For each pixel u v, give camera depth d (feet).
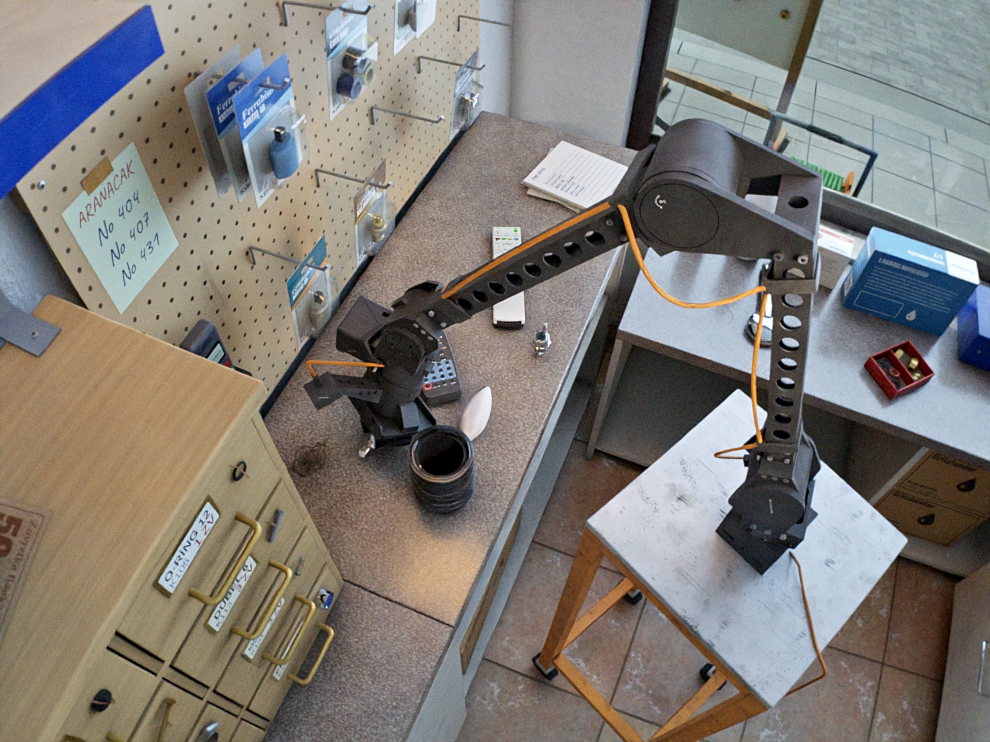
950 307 4.653
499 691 5.362
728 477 3.065
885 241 4.590
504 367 3.497
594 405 6.872
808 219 1.584
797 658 2.603
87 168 1.814
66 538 1.416
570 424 6.376
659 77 5.125
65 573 1.371
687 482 3.052
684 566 2.834
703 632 2.677
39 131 0.785
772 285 1.784
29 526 1.424
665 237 1.722
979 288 4.773
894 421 4.483
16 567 1.367
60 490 1.481
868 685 5.301
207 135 2.127
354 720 2.561
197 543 1.629
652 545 2.888
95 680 1.361
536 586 5.859
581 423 6.757
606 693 5.350
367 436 3.272
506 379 3.457
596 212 1.765
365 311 2.873
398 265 3.876
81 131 1.740
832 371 4.713
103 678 1.389
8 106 0.744
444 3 3.588
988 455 4.324
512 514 4.539
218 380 1.657
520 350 3.556
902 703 5.190
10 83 0.777
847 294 4.979
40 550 1.397
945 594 5.722
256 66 2.098
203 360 1.690
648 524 2.941
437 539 2.993
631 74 4.893
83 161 1.789
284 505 2.055
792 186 1.673
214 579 1.773
